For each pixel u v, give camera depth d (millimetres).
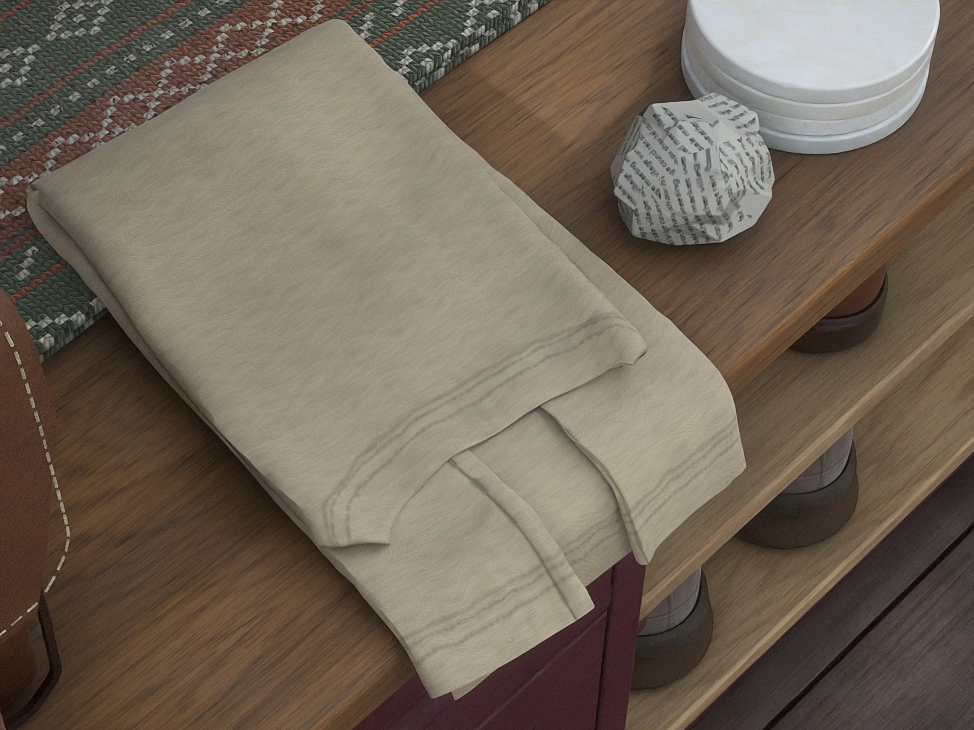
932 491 1395
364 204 909
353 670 800
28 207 902
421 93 964
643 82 970
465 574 819
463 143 933
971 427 1321
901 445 1312
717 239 899
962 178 950
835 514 1260
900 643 1342
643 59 978
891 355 1136
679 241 903
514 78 970
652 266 911
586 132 953
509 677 962
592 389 868
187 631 809
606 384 870
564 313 880
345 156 917
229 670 800
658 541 868
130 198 893
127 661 801
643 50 981
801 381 1126
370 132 926
